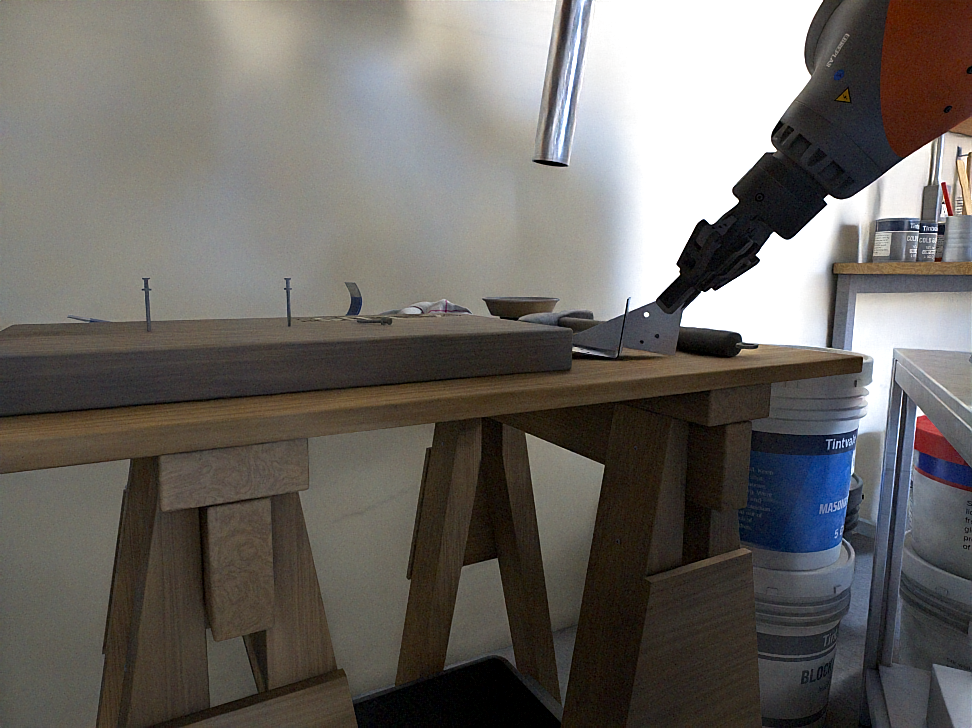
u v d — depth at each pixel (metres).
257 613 0.411
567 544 1.536
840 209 1.896
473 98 1.274
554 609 1.541
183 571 0.429
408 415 0.435
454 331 0.531
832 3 0.563
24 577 1.000
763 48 1.656
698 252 0.601
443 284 1.292
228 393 0.436
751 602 0.718
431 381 0.511
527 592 1.134
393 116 1.199
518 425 0.946
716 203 1.641
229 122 1.064
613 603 0.682
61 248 0.972
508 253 1.357
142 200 1.016
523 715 1.009
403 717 0.999
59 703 1.046
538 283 1.404
